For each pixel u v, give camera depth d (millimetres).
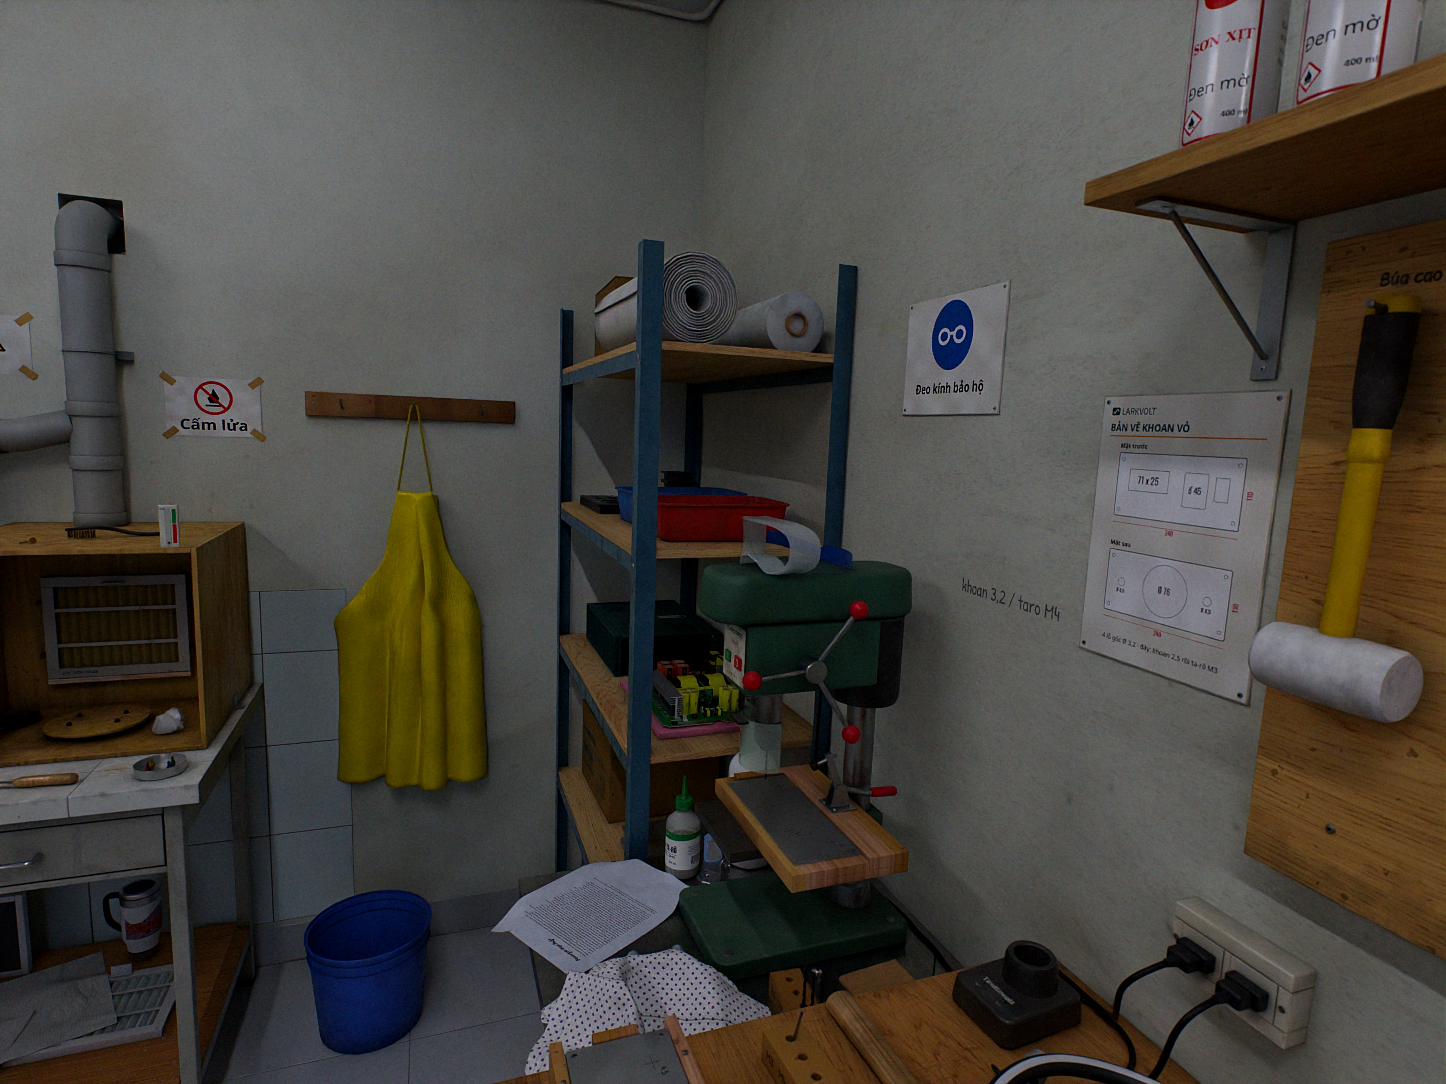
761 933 1183
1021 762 1060
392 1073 1817
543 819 2373
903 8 1301
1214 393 790
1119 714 908
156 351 1872
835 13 1517
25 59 1715
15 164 1734
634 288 1483
